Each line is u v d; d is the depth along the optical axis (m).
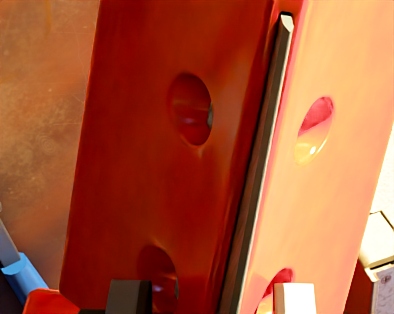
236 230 0.165
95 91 0.194
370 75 0.186
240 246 0.157
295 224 0.184
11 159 0.507
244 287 0.171
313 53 0.163
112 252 0.198
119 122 0.191
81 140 0.200
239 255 0.156
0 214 0.527
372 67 0.185
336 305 0.211
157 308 0.189
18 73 0.477
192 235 0.176
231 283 0.160
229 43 0.163
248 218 0.154
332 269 0.204
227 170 0.165
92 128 0.197
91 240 0.203
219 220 0.168
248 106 0.159
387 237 0.486
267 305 0.193
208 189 0.171
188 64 0.174
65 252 0.209
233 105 0.163
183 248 0.179
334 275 0.206
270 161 0.163
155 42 0.180
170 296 0.192
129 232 0.193
